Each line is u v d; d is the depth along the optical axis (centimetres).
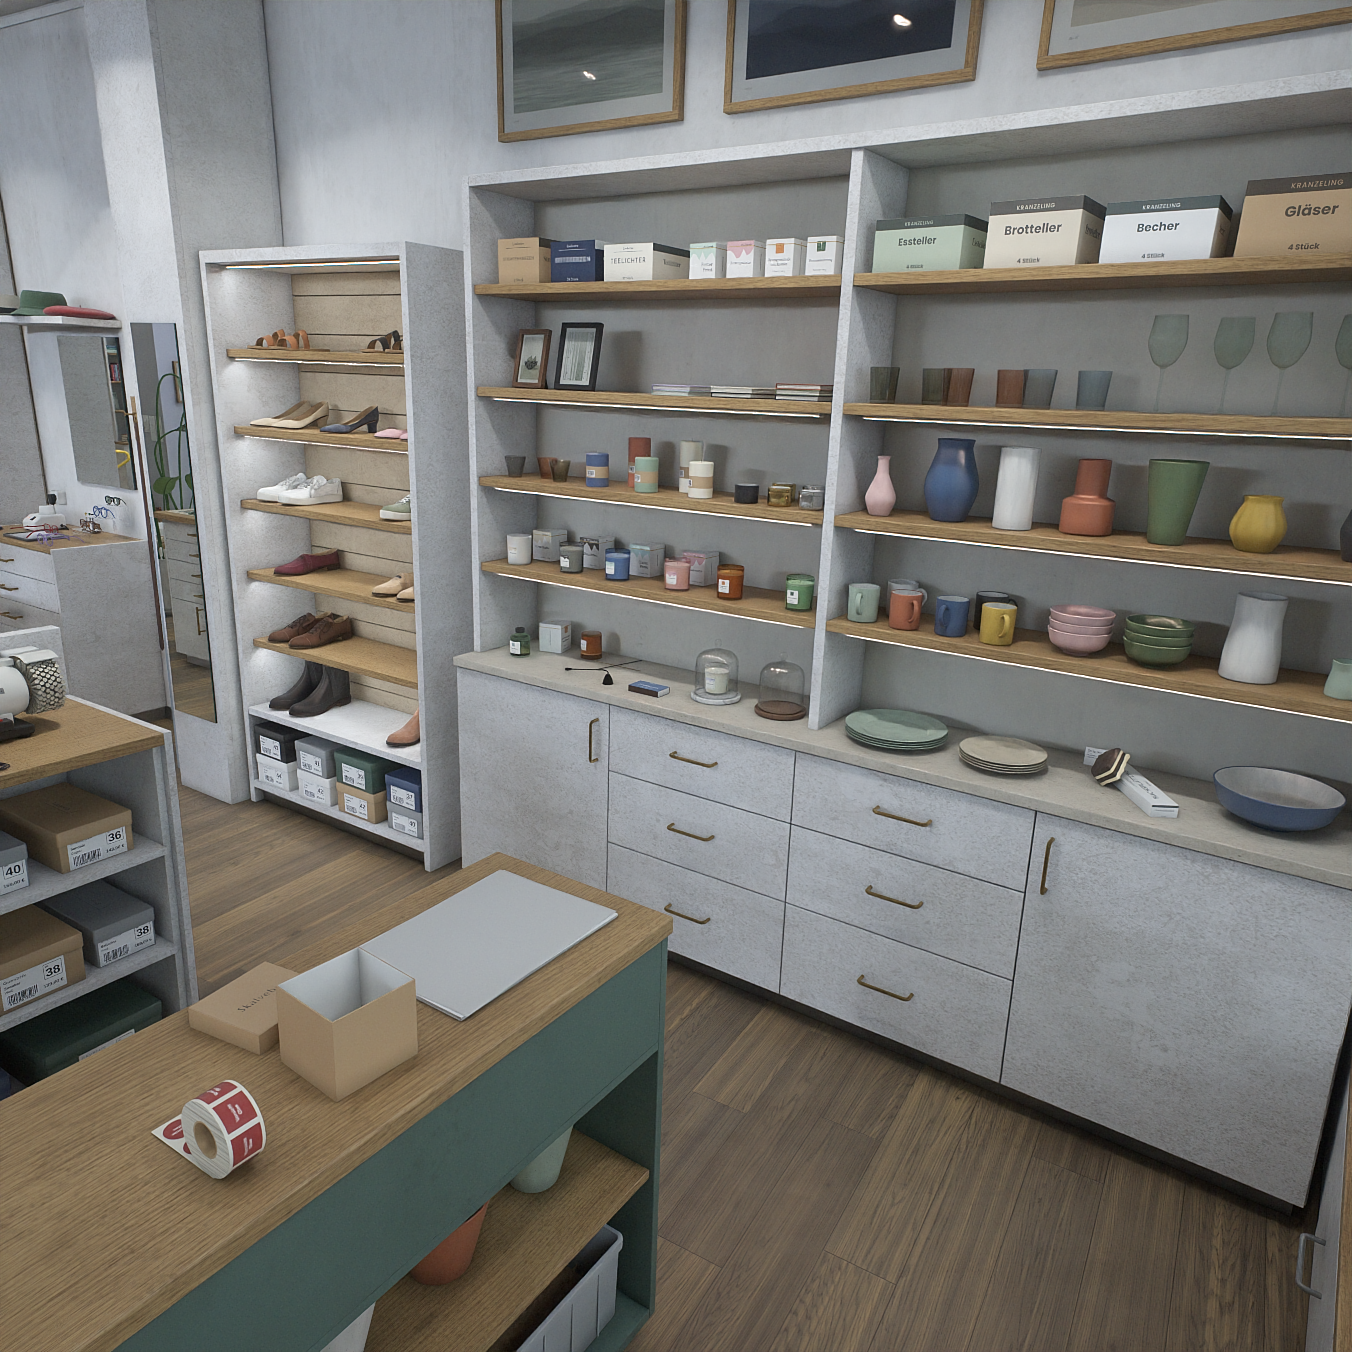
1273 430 207.1
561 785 327.4
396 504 363.4
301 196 392.6
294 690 423.8
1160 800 232.7
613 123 306.5
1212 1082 231.8
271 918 342.5
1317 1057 218.6
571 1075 156.2
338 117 372.9
